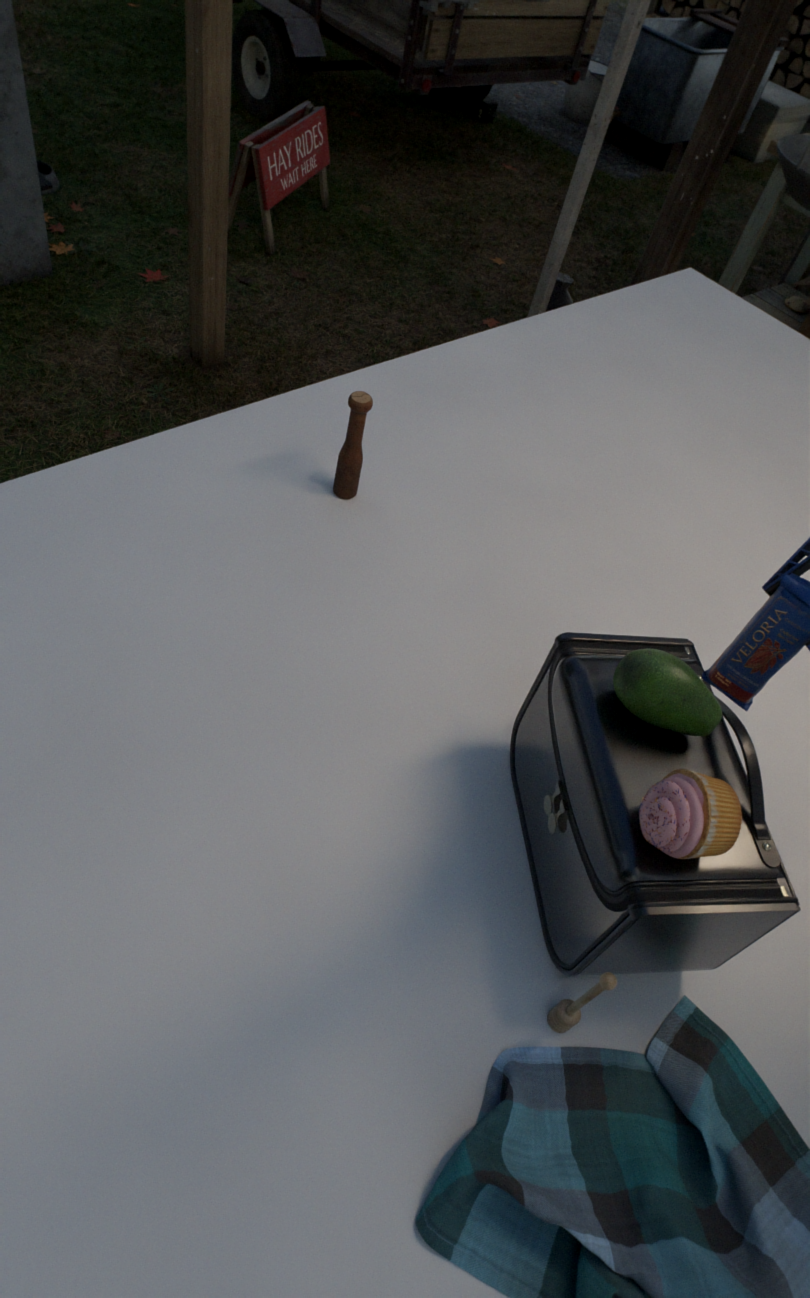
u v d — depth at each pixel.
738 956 0.722
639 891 0.554
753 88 2.191
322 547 0.955
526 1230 0.559
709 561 1.078
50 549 0.874
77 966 0.614
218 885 0.675
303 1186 0.552
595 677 0.670
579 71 3.857
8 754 0.714
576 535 1.059
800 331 2.999
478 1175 0.543
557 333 1.404
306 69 3.896
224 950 0.643
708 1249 0.551
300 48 3.496
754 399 1.389
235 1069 0.590
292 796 0.741
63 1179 0.530
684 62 4.170
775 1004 0.700
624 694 0.631
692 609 1.010
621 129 4.663
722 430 1.302
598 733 0.633
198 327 2.418
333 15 3.505
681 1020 0.674
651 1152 0.593
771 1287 0.526
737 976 0.710
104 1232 0.517
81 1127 0.550
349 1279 0.525
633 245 3.803
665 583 1.032
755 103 4.760
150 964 0.625
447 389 1.223
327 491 1.021
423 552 0.982
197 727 0.768
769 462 1.267
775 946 0.735
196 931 0.648
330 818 0.734
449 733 0.819
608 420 1.254
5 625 0.800
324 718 0.802
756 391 1.409
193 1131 0.561
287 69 3.647
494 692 0.864
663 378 1.374
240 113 3.892
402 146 4.041
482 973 0.670
